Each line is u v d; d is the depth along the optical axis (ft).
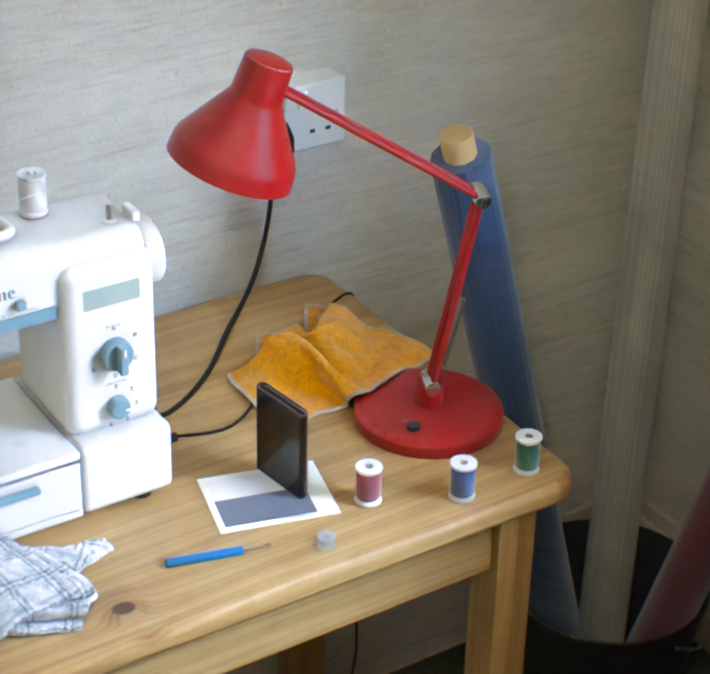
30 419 6.498
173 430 6.986
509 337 7.595
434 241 8.507
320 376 7.186
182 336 7.569
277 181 6.274
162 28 7.246
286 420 6.524
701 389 9.342
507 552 6.934
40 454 6.318
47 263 6.082
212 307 7.774
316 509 6.571
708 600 8.745
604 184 8.946
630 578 9.157
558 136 8.644
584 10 8.393
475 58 8.169
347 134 7.966
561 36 8.386
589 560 9.136
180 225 7.699
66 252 6.111
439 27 7.986
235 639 6.412
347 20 7.708
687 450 9.561
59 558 6.189
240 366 7.383
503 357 7.644
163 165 7.525
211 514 6.542
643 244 8.565
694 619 8.620
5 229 6.085
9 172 7.155
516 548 6.953
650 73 8.370
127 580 6.217
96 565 6.282
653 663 8.597
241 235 7.893
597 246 9.106
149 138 7.433
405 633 9.486
